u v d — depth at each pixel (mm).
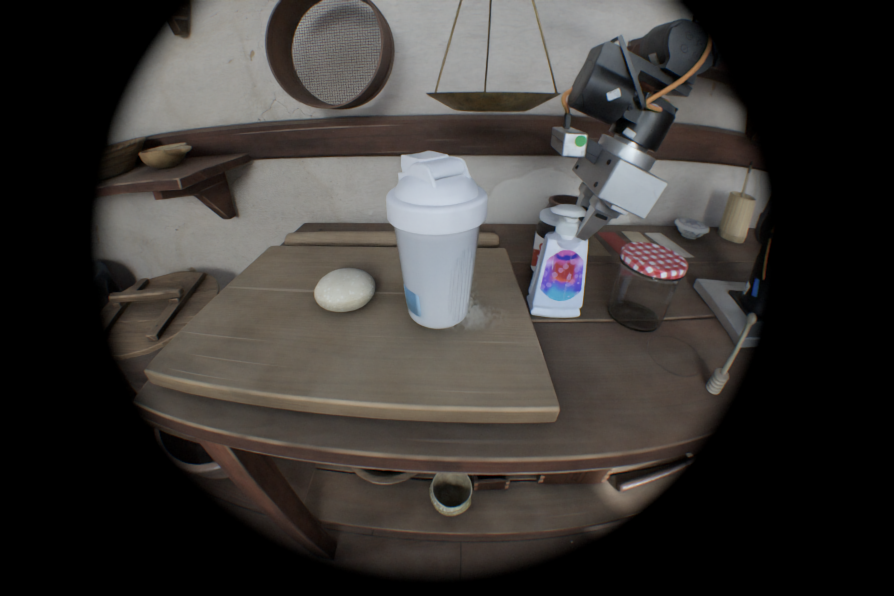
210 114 700
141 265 931
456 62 630
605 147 323
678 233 670
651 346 364
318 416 293
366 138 698
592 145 329
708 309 419
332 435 275
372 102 676
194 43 622
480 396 276
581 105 307
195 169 573
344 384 289
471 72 637
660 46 265
